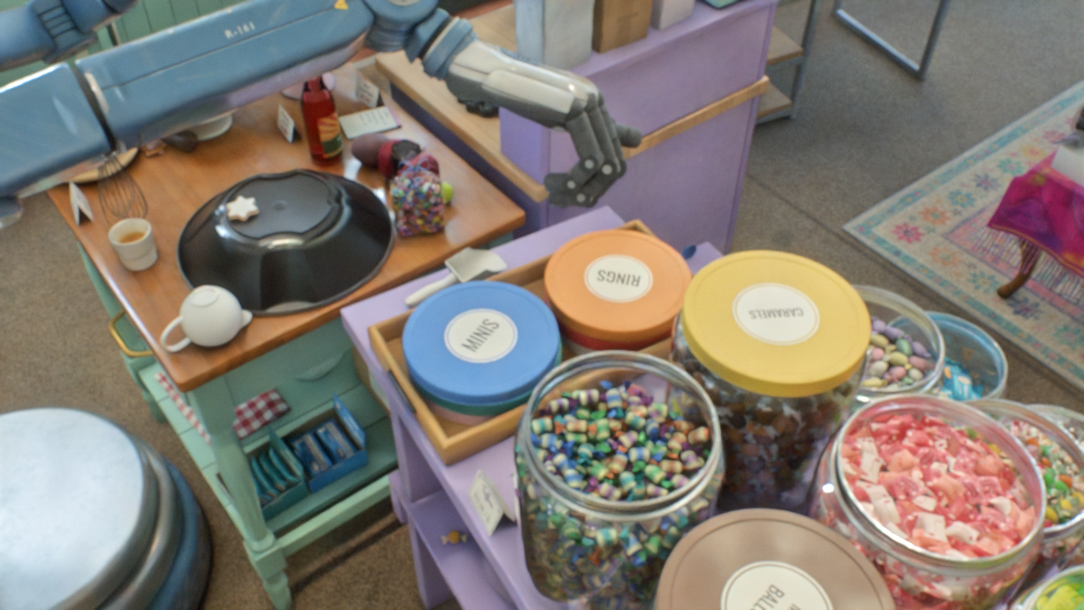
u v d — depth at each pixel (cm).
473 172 179.3
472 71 93.1
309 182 164.8
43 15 183.5
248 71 86.0
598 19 161.7
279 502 190.8
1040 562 122.1
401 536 213.2
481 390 129.9
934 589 96.3
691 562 92.1
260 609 200.9
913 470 106.0
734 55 184.2
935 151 313.5
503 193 182.6
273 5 87.6
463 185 176.6
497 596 161.8
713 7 177.2
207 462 201.3
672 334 142.5
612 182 100.3
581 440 111.0
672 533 102.7
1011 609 130.2
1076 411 239.6
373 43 96.4
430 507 173.7
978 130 321.9
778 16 372.7
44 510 184.0
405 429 159.8
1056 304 264.6
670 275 145.8
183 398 155.3
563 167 171.4
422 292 149.9
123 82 82.0
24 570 175.3
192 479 223.0
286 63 87.5
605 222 165.2
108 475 189.7
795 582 90.7
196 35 84.8
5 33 173.0
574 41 159.1
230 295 147.4
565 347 144.1
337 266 156.3
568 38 157.7
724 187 209.5
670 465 108.4
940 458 107.4
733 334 112.5
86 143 80.6
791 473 119.6
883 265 275.6
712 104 188.4
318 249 155.2
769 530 94.6
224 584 204.7
